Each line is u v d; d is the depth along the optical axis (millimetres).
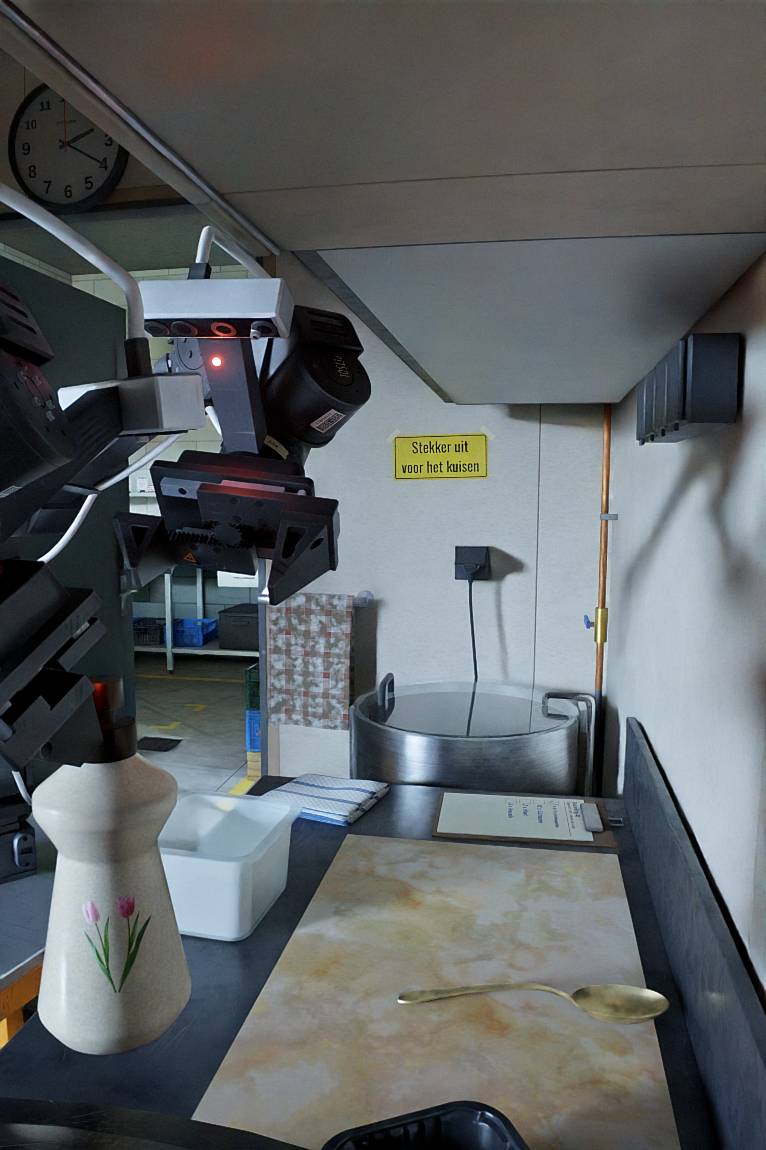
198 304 464
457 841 1097
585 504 1762
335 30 290
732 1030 550
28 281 2401
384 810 1204
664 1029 702
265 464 521
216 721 5001
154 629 6347
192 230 5625
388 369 1810
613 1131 582
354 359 555
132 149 383
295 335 521
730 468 703
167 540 531
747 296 650
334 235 536
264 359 539
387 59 311
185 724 4931
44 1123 191
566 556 1781
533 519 1786
